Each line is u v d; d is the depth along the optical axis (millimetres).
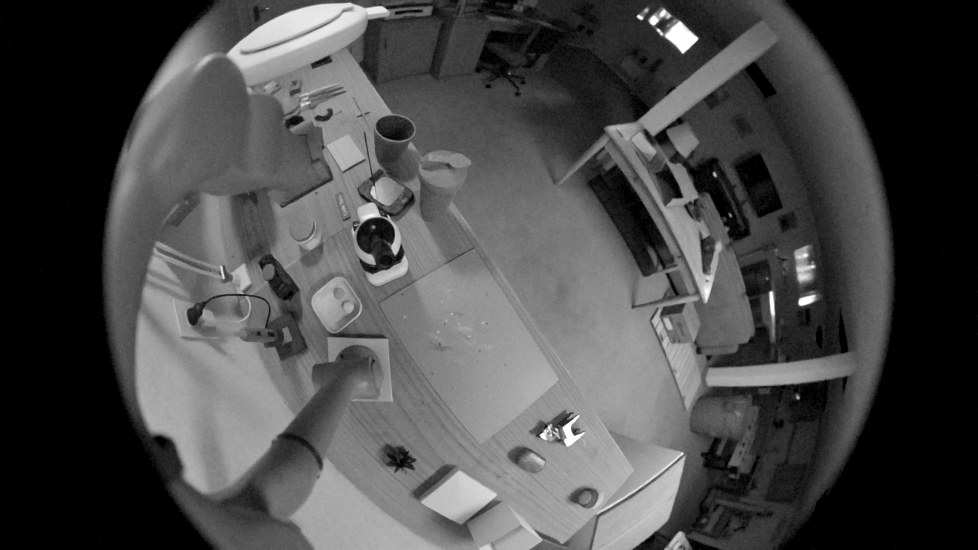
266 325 360
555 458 524
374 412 416
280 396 349
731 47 545
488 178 1734
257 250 383
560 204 1924
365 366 319
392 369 456
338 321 433
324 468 313
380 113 578
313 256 442
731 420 1485
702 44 1774
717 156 2992
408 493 380
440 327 512
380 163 547
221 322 259
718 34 1103
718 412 1719
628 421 1695
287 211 431
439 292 529
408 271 518
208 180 62
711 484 2163
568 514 484
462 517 379
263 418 248
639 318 1979
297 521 132
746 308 1560
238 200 370
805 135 681
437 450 439
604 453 577
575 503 502
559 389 577
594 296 1828
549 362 585
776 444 1740
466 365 511
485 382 516
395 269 469
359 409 406
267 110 87
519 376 547
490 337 546
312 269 436
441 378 485
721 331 1852
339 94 540
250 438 181
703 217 1601
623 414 1690
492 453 478
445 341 508
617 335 1833
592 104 2706
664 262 2192
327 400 197
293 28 78
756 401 2914
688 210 1436
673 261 2083
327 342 416
